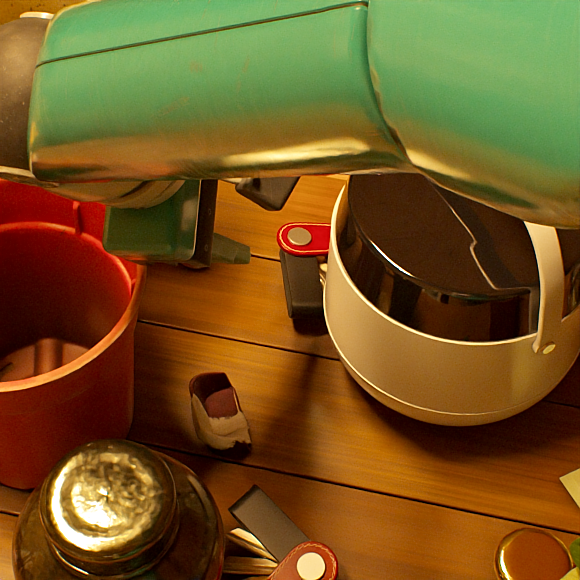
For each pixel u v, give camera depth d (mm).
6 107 574
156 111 469
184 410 890
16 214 828
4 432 774
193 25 446
